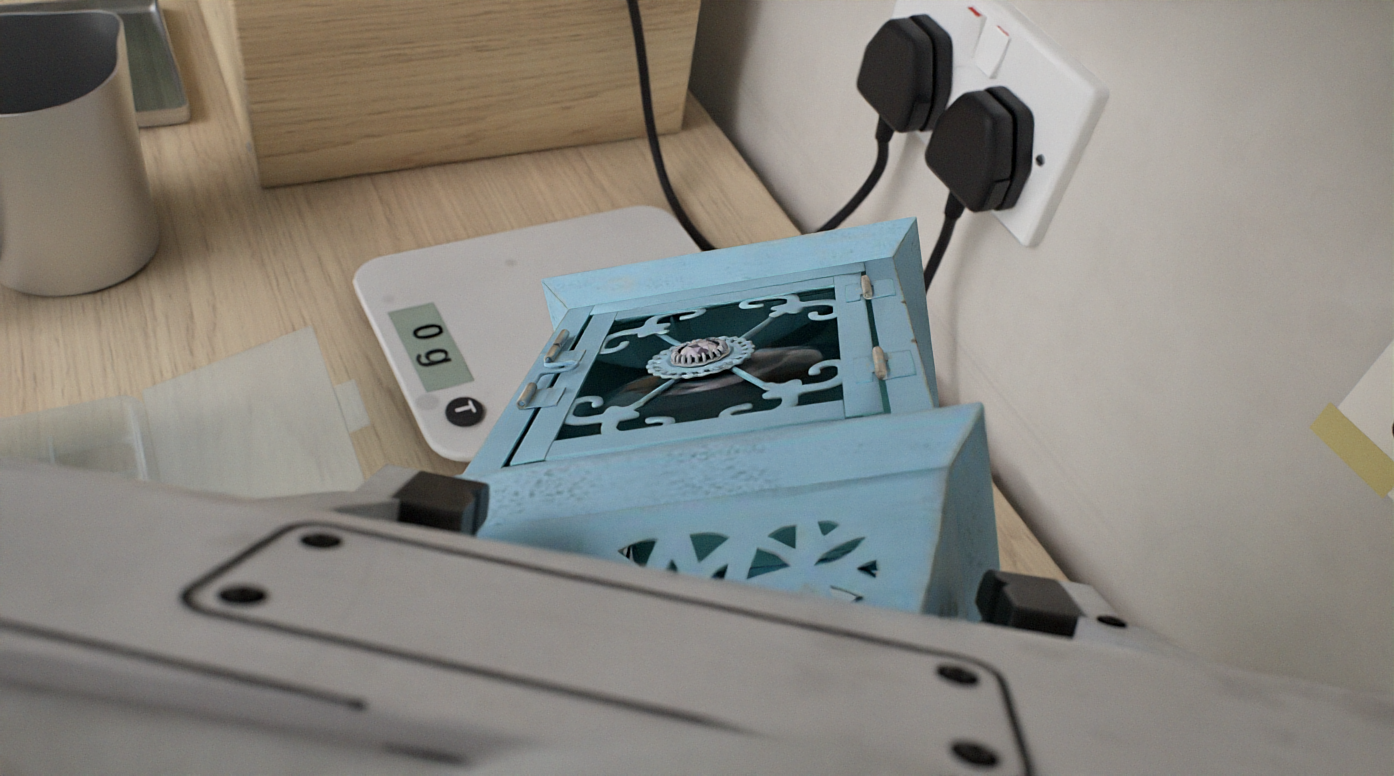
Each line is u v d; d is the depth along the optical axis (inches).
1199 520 19.07
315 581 3.58
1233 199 17.06
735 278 10.80
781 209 27.99
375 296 22.69
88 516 3.78
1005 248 21.98
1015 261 21.80
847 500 6.31
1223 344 17.82
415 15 24.05
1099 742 3.41
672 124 29.23
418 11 24.01
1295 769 3.45
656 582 4.05
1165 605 20.24
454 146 26.86
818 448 6.56
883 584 5.76
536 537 6.61
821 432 6.59
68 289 22.21
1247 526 18.19
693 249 25.23
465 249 24.08
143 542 3.65
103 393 20.88
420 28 24.31
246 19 22.57
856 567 5.88
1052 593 5.88
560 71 26.61
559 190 27.15
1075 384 21.06
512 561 4.00
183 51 28.79
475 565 3.93
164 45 28.67
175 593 3.34
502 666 3.24
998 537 21.71
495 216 26.11
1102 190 19.39
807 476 6.52
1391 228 14.95
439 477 6.05
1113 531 21.02
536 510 6.78
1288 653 18.02
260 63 23.35
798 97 27.61
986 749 3.20
